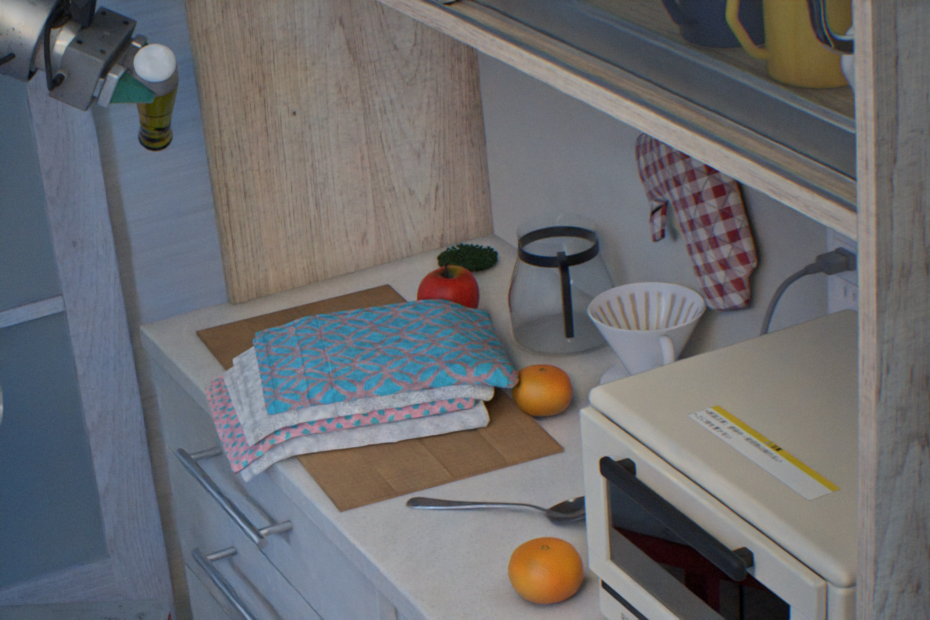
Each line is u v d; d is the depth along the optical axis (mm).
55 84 2036
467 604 1846
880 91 1203
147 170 3107
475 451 2077
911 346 1286
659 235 2101
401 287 2453
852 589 1405
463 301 2307
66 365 3155
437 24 1737
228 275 2457
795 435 1565
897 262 1257
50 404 3171
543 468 2036
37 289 3092
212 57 2344
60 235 3057
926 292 1274
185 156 3119
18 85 2961
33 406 3163
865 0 1181
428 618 1839
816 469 1517
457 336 2168
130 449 3231
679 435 1591
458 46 2441
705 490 1546
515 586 1824
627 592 1685
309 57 2383
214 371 2325
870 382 1292
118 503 3260
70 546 3277
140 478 3256
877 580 1353
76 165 3023
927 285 1272
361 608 2024
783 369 1660
